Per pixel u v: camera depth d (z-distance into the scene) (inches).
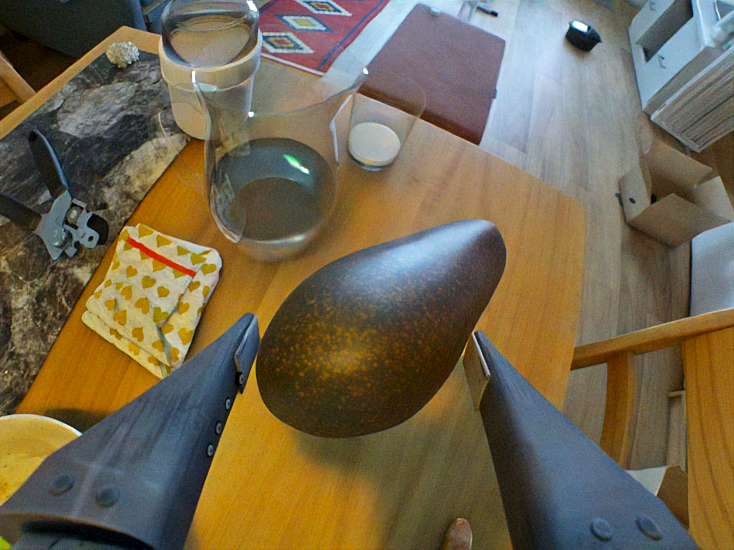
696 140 77.41
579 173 63.74
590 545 2.23
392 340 4.20
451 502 12.47
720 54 65.64
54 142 14.94
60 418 10.98
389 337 4.20
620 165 68.43
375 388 4.16
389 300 4.40
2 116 47.59
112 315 12.01
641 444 45.60
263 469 11.93
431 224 16.72
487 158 18.99
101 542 2.21
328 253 15.33
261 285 14.36
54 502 2.17
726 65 63.29
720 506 11.24
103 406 11.55
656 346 16.50
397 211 16.66
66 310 12.35
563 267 17.27
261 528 11.11
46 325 11.95
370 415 4.36
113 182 14.71
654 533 2.26
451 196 17.53
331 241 15.55
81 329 12.36
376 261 4.85
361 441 12.87
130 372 12.23
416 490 12.48
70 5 42.19
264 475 11.86
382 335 4.19
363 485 12.28
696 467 12.36
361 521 11.77
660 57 76.98
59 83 16.52
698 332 14.05
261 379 4.65
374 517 11.89
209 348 4.27
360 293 4.41
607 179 65.27
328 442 12.67
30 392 11.03
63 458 2.51
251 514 11.25
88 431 2.87
